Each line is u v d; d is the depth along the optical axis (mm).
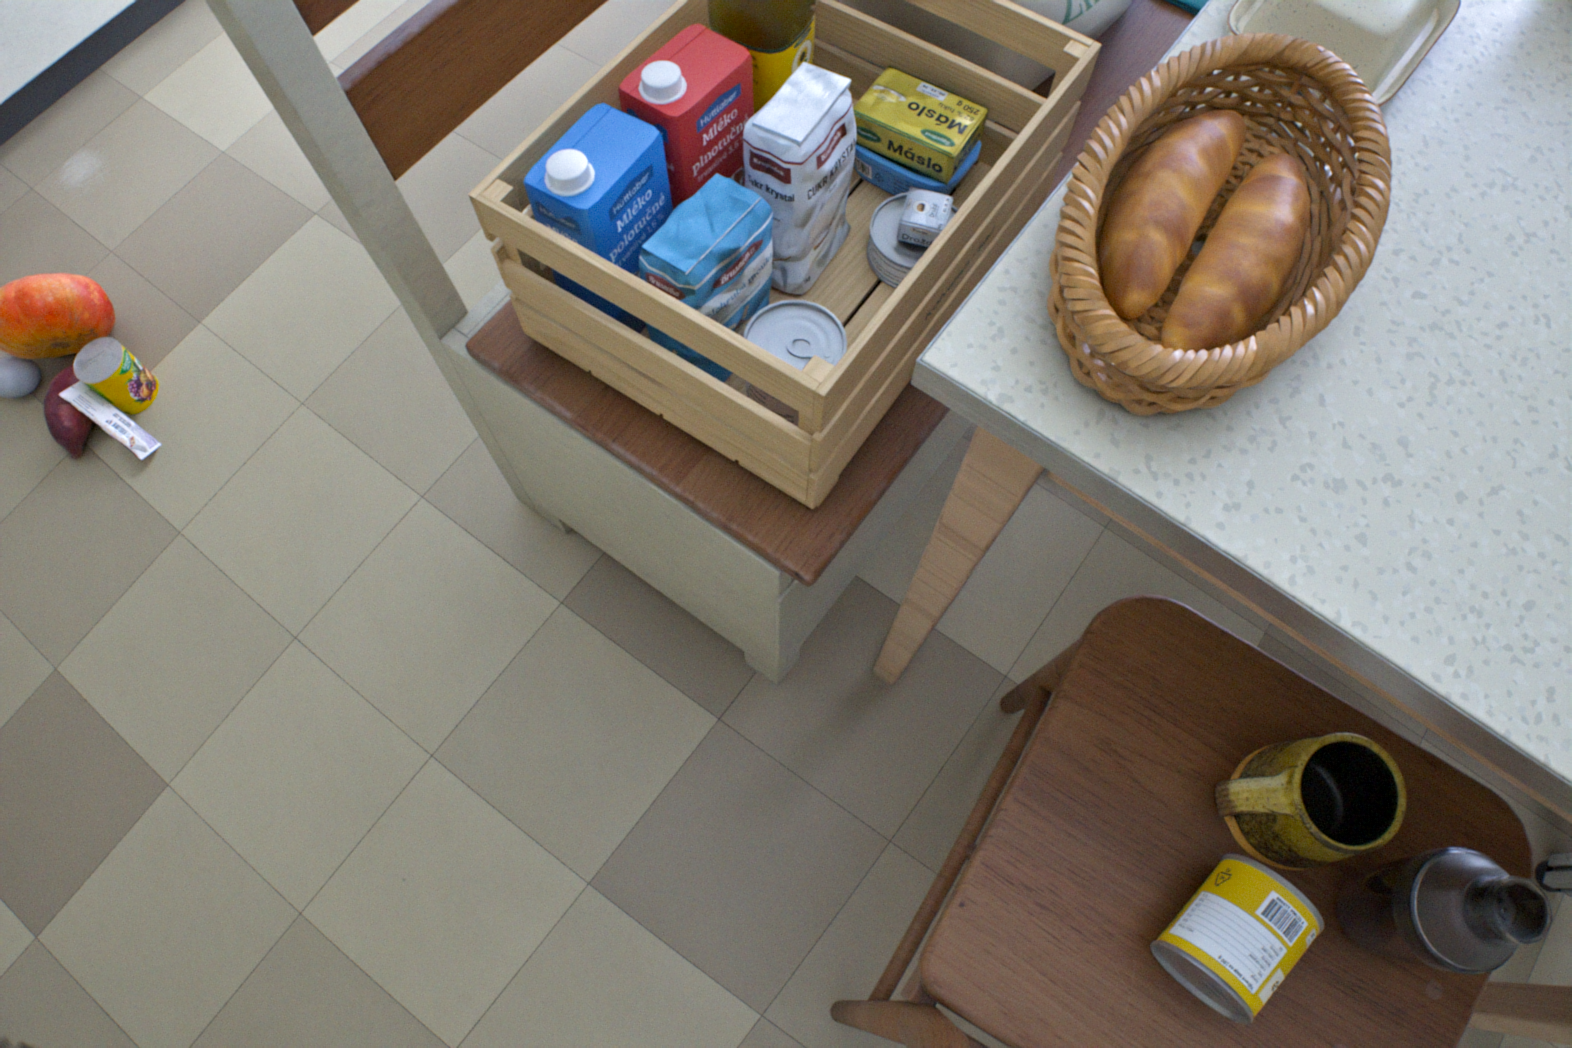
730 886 1139
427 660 1237
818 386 628
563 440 909
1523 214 562
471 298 1433
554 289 750
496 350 869
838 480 823
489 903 1130
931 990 681
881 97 844
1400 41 563
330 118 673
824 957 1110
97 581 1274
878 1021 775
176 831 1154
